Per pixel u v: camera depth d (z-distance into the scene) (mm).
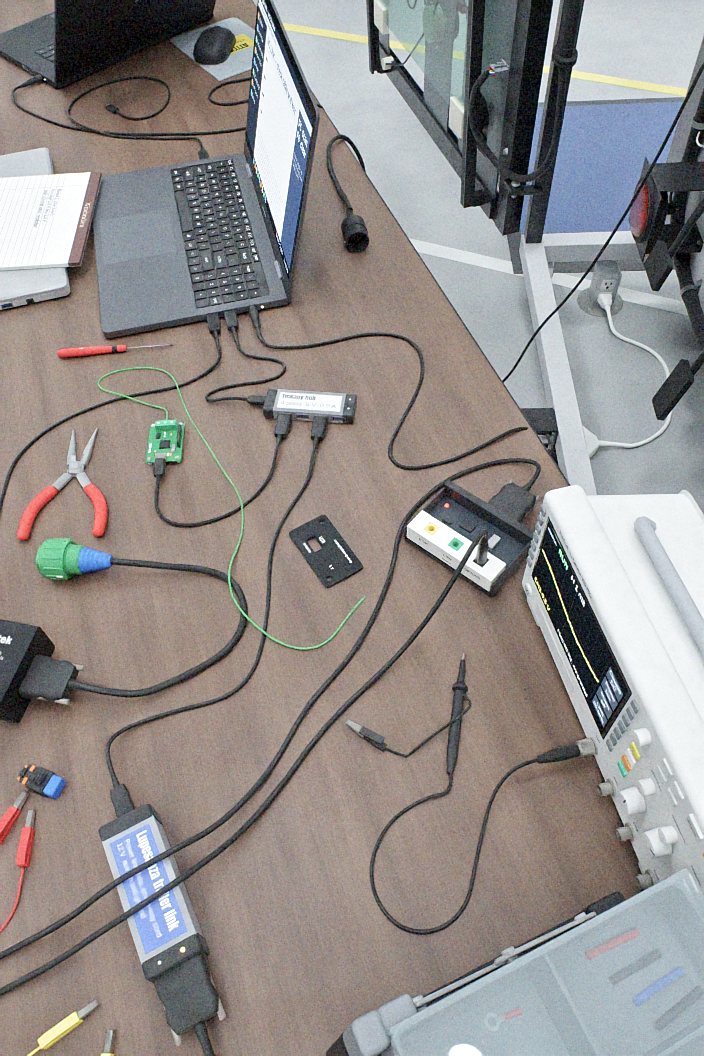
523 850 650
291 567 814
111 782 695
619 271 2028
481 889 635
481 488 862
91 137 1304
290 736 708
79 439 926
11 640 728
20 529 841
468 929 619
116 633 779
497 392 942
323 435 903
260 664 754
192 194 1176
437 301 1039
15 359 1008
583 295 2136
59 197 1163
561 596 670
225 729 719
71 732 723
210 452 907
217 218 1140
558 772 685
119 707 735
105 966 614
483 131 1970
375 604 786
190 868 621
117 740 717
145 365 992
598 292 2068
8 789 696
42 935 616
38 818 680
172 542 838
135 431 930
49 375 989
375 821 668
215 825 651
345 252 1105
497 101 1826
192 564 821
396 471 880
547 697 724
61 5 1231
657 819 575
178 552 830
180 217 1145
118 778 697
